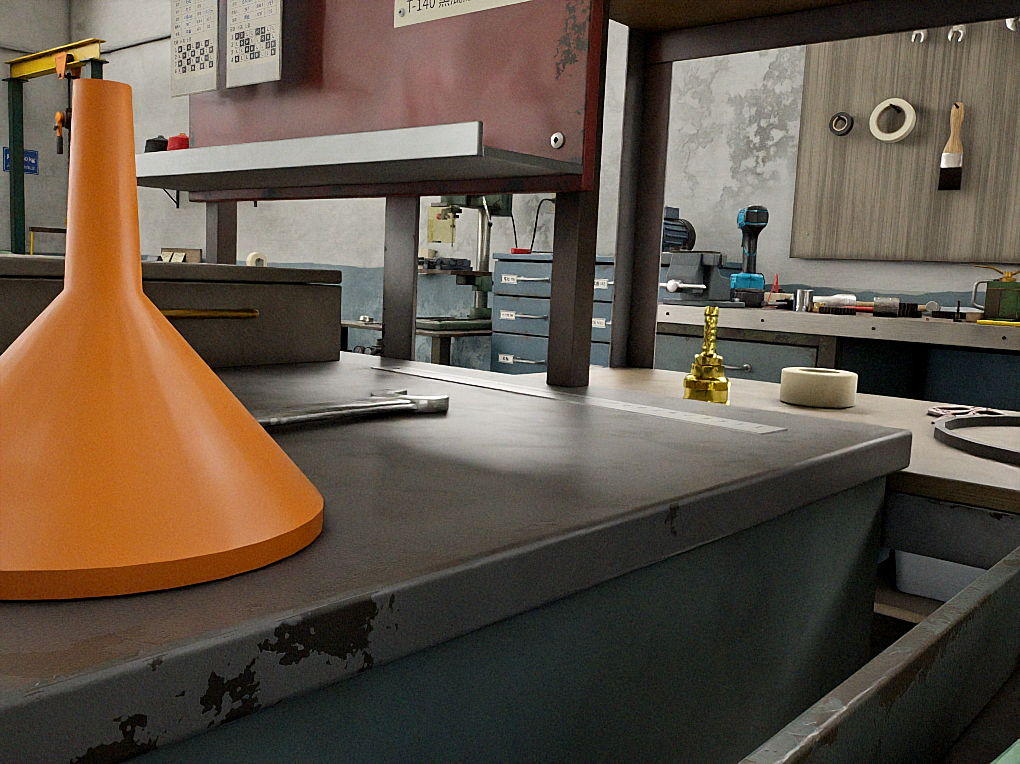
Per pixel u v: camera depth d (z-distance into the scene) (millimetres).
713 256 2170
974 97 2413
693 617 339
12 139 5438
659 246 970
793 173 2775
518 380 613
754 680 385
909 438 470
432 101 633
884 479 478
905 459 469
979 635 149
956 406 738
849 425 479
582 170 554
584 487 311
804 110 2709
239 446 226
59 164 5762
